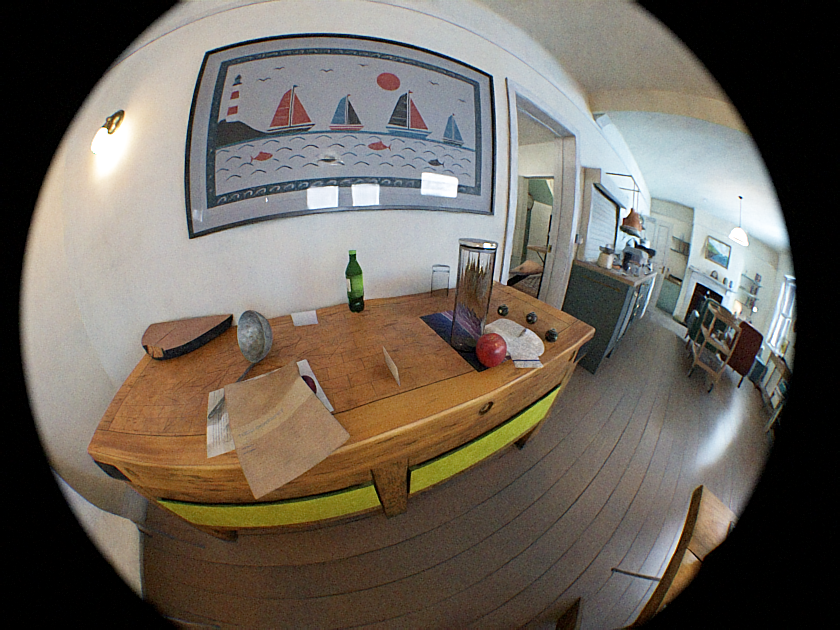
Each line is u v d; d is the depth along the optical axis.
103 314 0.327
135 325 0.467
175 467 0.189
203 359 0.498
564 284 1.599
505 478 0.854
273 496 0.343
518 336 0.635
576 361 0.691
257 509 0.334
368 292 0.936
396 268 0.943
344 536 0.601
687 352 1.444
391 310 0.824
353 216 0.774
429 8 0.325
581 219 1.399
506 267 1.205
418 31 0.421
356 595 0.346
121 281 0.371
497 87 0.688
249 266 0.678
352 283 0.728
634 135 1.059
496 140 0.808
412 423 0.374
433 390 0.452
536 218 3.685
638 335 2.016
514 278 1.924
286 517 0.395
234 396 0.381
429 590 0.382
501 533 0.590
